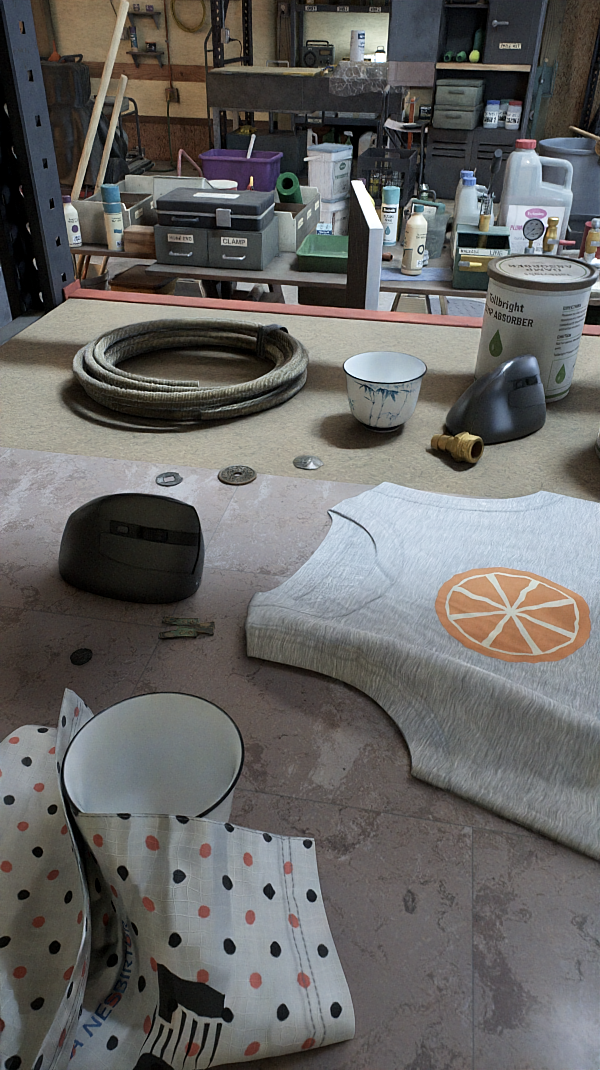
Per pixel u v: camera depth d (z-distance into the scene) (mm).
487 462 752
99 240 2924
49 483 704
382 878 386
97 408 840
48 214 1092
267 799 424
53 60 7567
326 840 403
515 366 777
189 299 1159
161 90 7897
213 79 5945
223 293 3249
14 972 338
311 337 1037
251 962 322
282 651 507
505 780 431
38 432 790
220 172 5911
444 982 346
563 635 534
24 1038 315
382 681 484
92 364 841
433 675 472
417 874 389
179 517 549
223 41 6392
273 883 353
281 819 413
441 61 4994
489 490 707
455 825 412
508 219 2726
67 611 554
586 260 2555
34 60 1018
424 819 415
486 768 438
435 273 2659
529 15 4602
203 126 8008
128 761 408
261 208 2582
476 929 366
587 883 386
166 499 548
